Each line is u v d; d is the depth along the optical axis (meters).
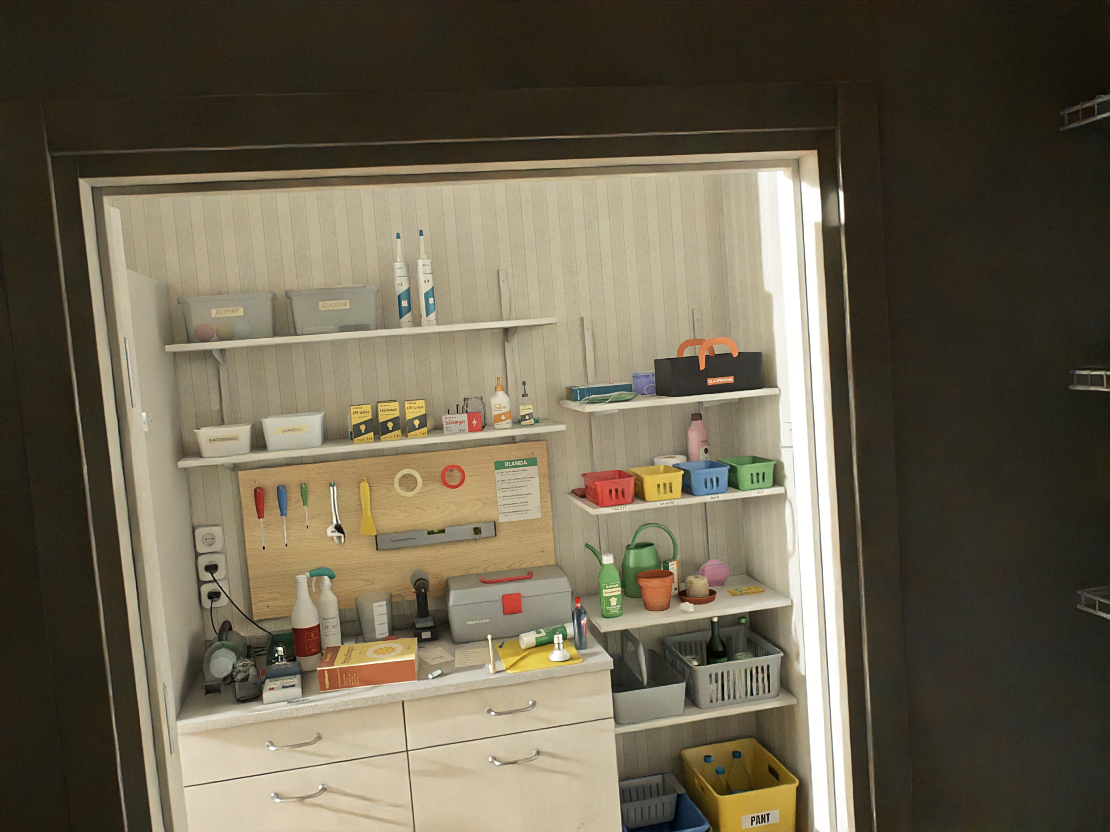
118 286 1.226
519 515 3.220
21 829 1.085
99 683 1.082
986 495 1.322
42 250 1.043
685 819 3.170
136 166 1.068
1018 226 1.308
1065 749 1.374
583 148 1.173
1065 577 1.357
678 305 3.326
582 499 3.103
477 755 2.676
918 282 1.281
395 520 3.134
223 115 1.074
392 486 3.126
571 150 1.170
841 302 1.258
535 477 3.224
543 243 3.213
